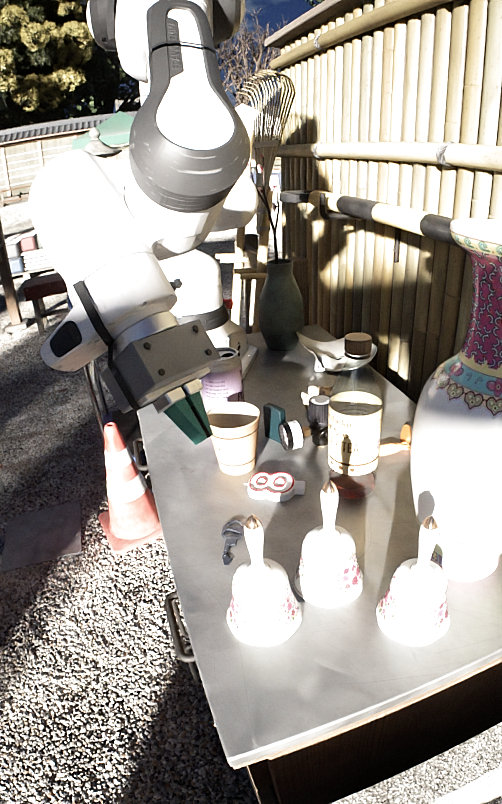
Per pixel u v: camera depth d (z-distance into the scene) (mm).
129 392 398
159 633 1466
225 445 655
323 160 1132
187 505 636
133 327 389
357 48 844
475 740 446
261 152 1078
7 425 2491
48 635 1428
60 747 1127
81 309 373
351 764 543
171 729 1209
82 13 15599
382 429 801
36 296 3517
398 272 966
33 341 3614
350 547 495
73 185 351
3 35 12259
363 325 1166
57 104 16397
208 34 346
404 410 855
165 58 320
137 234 396
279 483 663
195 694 1321
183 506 634
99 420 1828
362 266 1109
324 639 476
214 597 514
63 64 15556
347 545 493
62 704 1248
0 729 1148
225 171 342
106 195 368
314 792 555
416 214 633
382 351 1115
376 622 495
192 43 328
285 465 714
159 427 795
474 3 540
